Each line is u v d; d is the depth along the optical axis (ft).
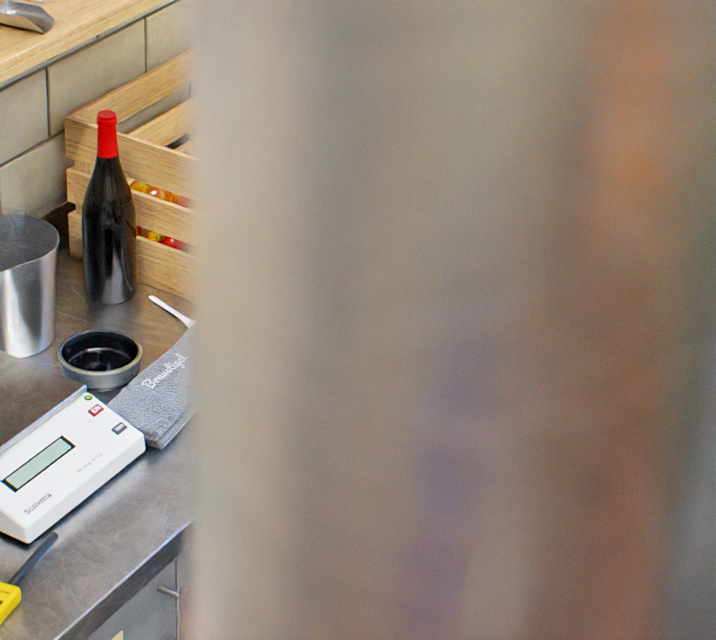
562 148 0.367
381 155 0.371
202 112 0.416
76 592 6.924
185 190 8.513
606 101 0.365
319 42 0.366
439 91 0.361
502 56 0.355
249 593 0.456
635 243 0.386
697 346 0.426
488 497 0.411
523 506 0.416
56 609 6.834
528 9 0.348
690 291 0.411
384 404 0.403
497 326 0.386
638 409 0.414
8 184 8.740
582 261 0.384
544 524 0.422
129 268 8.687
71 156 8.810
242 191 0.400
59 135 8.993
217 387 0.437
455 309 0.386
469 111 0.362
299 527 0.432
